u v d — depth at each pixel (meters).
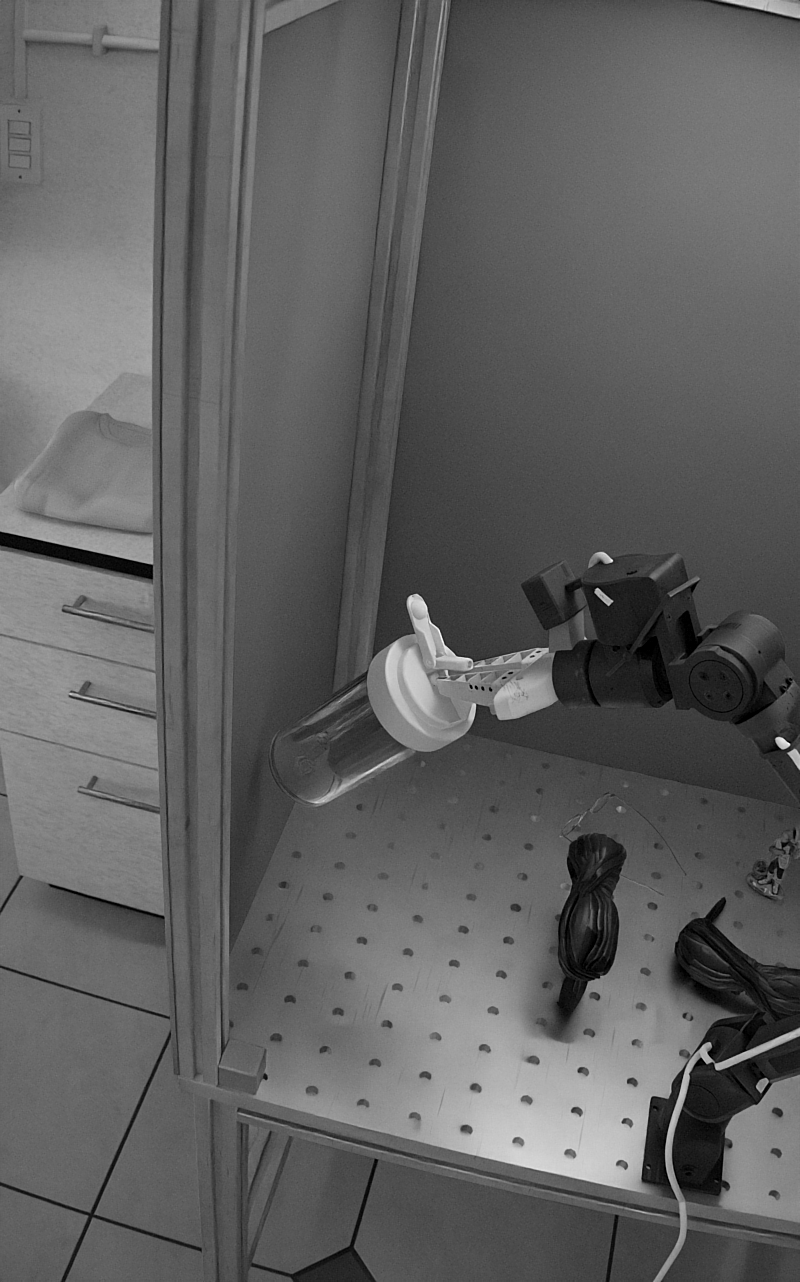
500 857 1.479
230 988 1.283
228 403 0.748
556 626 0.980
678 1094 1.106
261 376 0.949
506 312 1.295
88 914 2.255
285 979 1.301
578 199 1.207
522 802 1.559
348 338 1.222
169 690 0.882
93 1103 1.942
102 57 1.822
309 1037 1.246
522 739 1.634
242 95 0.631
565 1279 1.791
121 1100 1.955
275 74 0.795
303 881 1.414
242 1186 1.381
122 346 2.128
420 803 1.537
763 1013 1.107
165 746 0.918
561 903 1.432
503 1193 1.904
